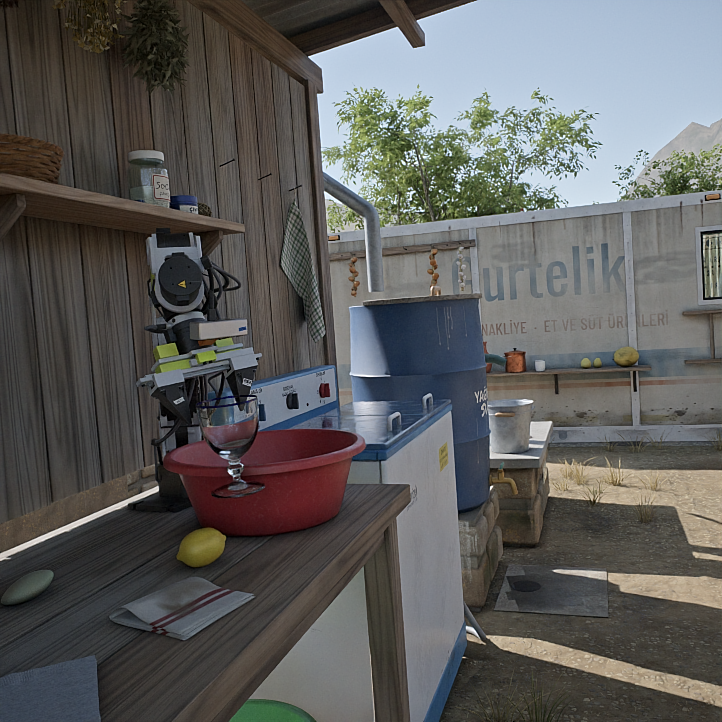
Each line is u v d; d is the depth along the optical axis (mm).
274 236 2329
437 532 2077
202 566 1051
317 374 2298
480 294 2898
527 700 2112
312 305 2427
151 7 1532
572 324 5846
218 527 1189
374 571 1426
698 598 2731
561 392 5918
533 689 2170
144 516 1365
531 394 5993
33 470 1295
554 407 5945
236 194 2092
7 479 1238
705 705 2022
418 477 1896
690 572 2990
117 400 1532
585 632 2517
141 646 801
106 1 1360
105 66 1548
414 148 15201
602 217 5713
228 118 2067
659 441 5703
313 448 1424
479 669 2312
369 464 1635
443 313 2757
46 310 1347
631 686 2148
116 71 1583
